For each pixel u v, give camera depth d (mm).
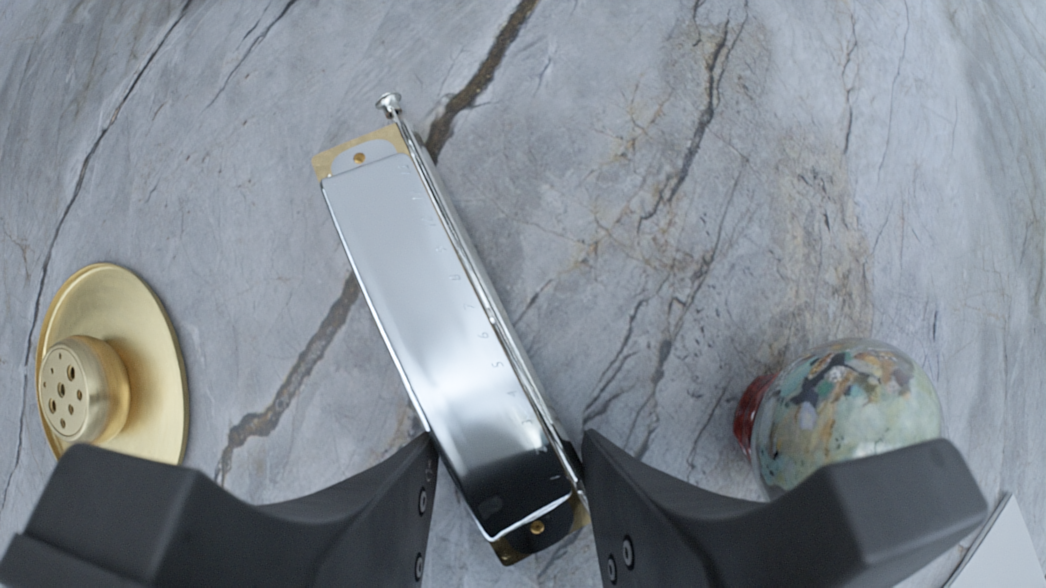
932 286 158
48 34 174
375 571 75
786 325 156
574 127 163
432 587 145
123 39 171
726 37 169
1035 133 169
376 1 170
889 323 156
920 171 164
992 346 154
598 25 169
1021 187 164
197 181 161
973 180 164
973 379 153
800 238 159
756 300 157
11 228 160
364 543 71
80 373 126
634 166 162
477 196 160
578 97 165
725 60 168
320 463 150
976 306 157
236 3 172
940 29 175
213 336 154
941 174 164
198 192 161
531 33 168
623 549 92
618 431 152
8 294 155
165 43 170
